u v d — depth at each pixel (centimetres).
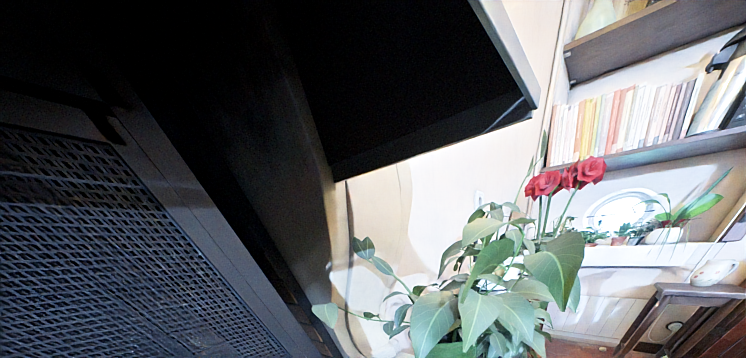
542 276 25.8
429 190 62.2
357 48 15.9
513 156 94.9
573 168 89.0
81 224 10.0
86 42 8.5
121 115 9.6
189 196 11.8
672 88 84.8
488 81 13.6
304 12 16.2
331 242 30.1
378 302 52.6
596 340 166.2
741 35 73.2
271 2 16.6
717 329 109.7
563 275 24.2
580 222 145.9
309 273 38.4
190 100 25.7
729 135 85.4
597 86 108.0
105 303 11.2
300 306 45.1
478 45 12.9
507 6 60.9
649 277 125.3
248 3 16.4
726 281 110.9
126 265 11.3
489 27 8.3
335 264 33.8
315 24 16.3
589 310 152.3
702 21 81.0
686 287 101.7
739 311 100.4
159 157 10.7
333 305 23.3
